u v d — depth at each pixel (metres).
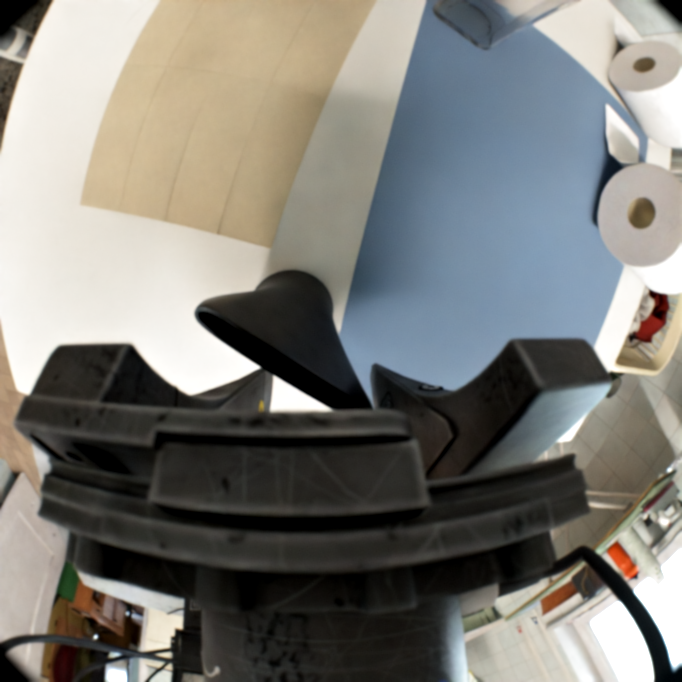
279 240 0.162
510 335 0.211
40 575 0.959
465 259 0.184
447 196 0.165
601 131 0.153
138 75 0.099
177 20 0.087
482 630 1.229
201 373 0.187
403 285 0.186
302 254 0.168
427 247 0.177
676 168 0.306
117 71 0.094
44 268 0.132
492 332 0.206
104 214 0.132
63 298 0.144
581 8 0.094
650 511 0.606
